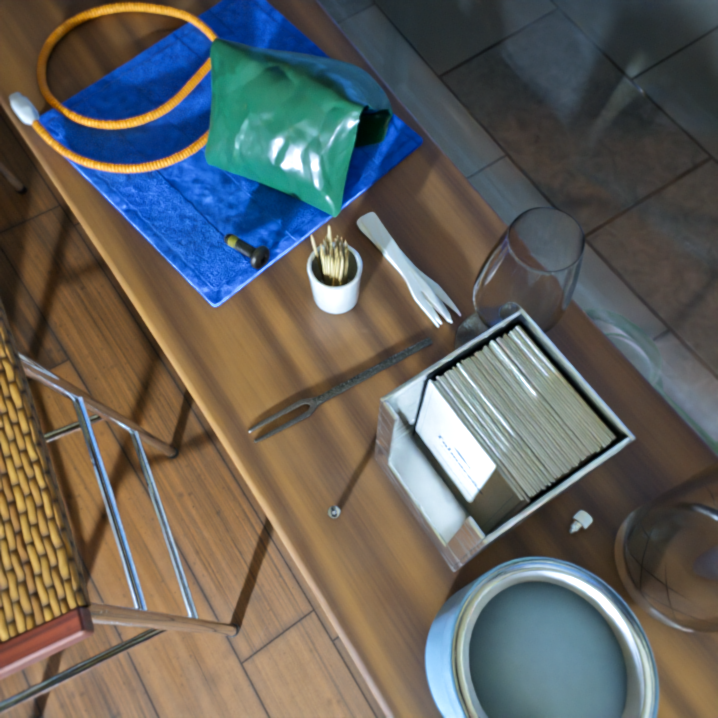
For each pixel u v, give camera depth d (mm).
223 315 566
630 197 1818
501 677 362
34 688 1052
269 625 1420
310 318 567
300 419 532
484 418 406
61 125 626
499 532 375
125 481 1523
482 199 613
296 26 680
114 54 662
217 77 566
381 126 630
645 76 1961
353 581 491
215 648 1404
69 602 698
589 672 364
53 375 1010
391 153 624
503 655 366
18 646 683
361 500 512
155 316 565
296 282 579
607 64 1976
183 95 635
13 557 714
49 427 1566
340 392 541
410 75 1957
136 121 623
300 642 1409
